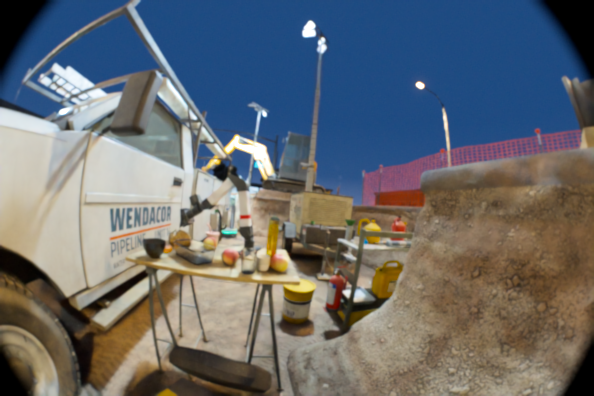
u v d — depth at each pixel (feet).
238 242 15.699
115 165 2.288
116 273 2.396
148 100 1.783
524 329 0.489
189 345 3.254
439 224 2.010
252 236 3.510
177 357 1.737
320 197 11.465
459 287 1.446
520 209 0.880
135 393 1.296
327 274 10.049
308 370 2.733
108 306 2.013
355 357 2.325
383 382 1.589
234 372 1.698
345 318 4.630
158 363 2.101
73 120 1.064
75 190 1.393
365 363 2.069
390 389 1.426
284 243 12.982
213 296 6.013
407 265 2.448
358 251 4.603
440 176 2.076
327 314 5.785
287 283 2.327
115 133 1.677
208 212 8.883
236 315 5.112
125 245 2.774
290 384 2.693
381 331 2.302
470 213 1.558
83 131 1.327
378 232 4.649
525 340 0.420
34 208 0.618
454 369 0.980
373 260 11.933
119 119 1.612
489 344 0.787
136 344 2.517
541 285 0.495
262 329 4.612
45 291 1.650
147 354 2.406
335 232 10.535
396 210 11.790
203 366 1.626
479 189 1.454
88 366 1.085
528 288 0.628
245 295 6.583
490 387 0.456
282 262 2.579
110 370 1.410
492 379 0.504
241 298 6.290
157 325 3.518
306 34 16.336
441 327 1.483
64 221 1.190
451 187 1.893
